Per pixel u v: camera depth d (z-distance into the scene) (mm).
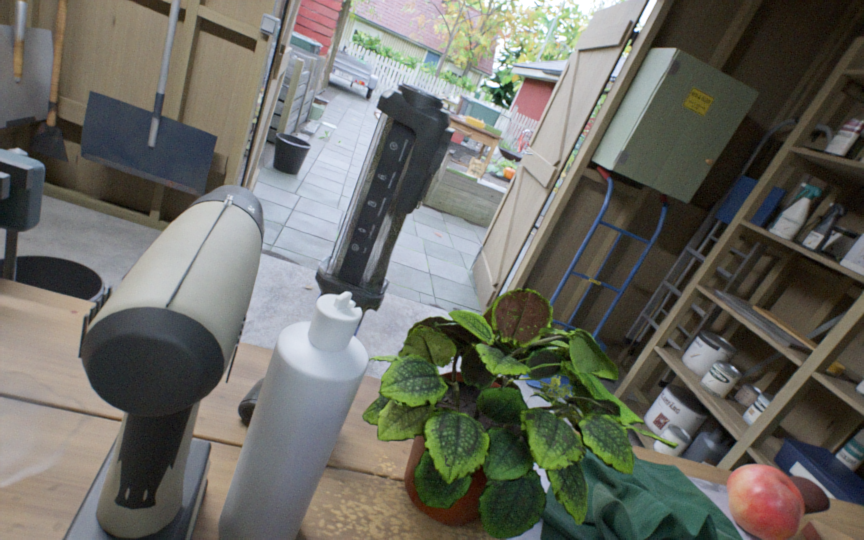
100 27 2098
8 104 1894
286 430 299
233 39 2165
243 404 454
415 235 3987
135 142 2150
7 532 308
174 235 246
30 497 331
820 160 1866
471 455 328
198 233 250
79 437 383
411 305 2794
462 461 324
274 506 325
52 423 384
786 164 1978
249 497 325
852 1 2340
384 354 2234
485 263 3328
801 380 1623
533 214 2773
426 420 342
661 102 2149
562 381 2668
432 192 4918
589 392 413
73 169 2338
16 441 361
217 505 377
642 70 2284
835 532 651
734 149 2612
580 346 390
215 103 2272
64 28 1969
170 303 193
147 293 194
